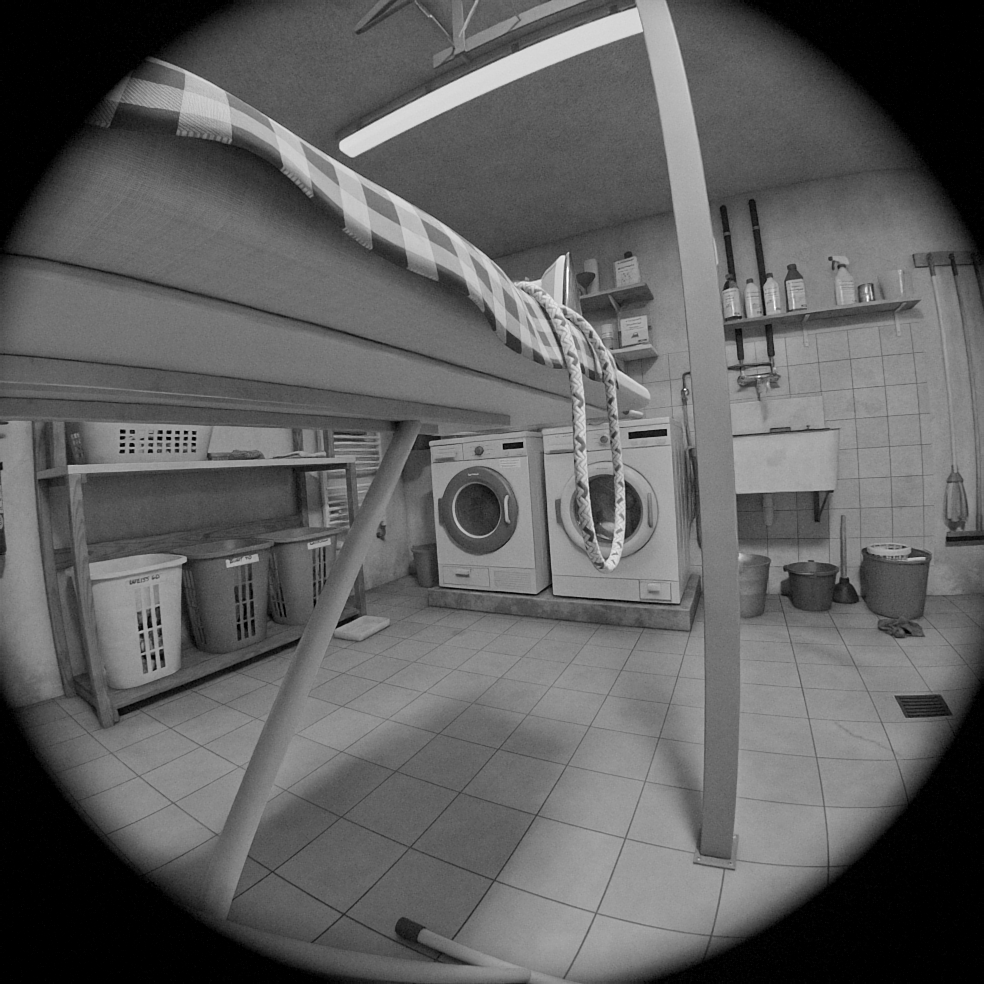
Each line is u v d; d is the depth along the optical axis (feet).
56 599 5.043
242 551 6.223
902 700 3.916
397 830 3.094
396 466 1.627
